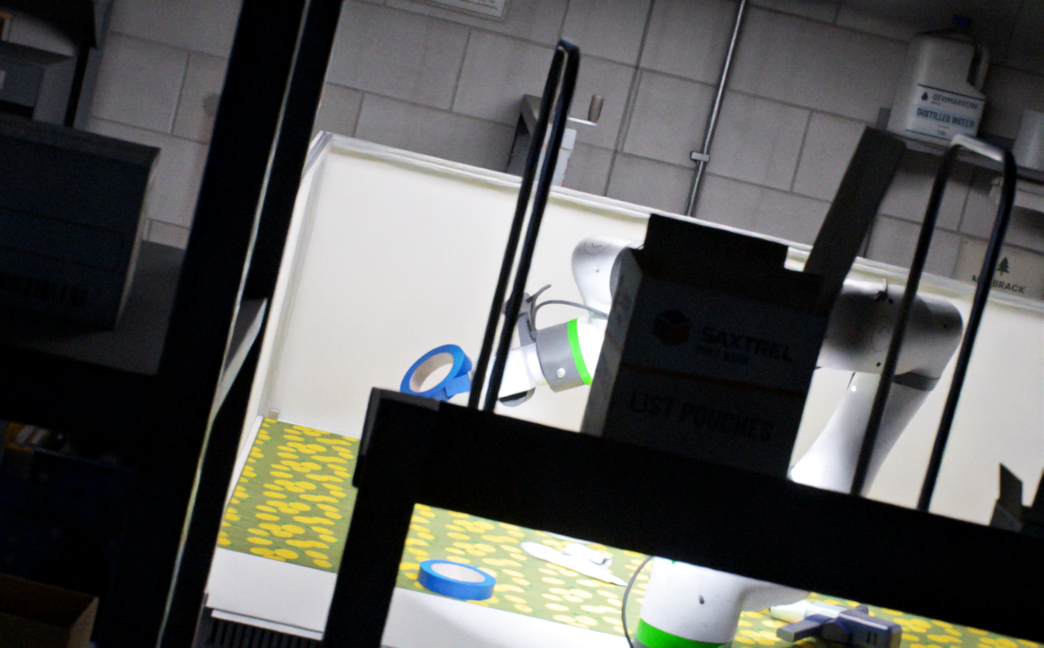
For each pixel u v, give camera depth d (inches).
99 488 192.64
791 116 219.48
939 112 210.29
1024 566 65.37
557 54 71.50
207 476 84.72
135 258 69.62
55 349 62.50
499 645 133.45
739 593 130.53
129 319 69.11
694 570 129.42
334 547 145.56
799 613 152.43
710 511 64.80
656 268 72.28
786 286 65.83
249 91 60.79
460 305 177.45
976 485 181.03
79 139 68.91
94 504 192.82
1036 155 211.25
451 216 176.41
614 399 66.29
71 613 83.19
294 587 135.07
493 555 152.95
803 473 134.20
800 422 66.59
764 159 220.00
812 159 220.16
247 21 60.52
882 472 180.61
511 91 218.16
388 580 63.30
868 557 65.16
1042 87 219.95
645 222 177.01
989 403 180.09
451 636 132.94
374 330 177.50
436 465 64.32
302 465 164.93
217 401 67.53
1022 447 180.71
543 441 64.33
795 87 219.09
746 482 64.71
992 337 179.32
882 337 124.91
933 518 65.06
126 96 216.92
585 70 218.12
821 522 64.96
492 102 218.25
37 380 61.73
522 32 217.38
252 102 60.84
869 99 219.51
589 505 64.65
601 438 64.38
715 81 218.72
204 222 61.26
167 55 216.49
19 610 83.23
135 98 216.97
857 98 219.46
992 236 64.80
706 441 66.57
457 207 176.32
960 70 209.96
